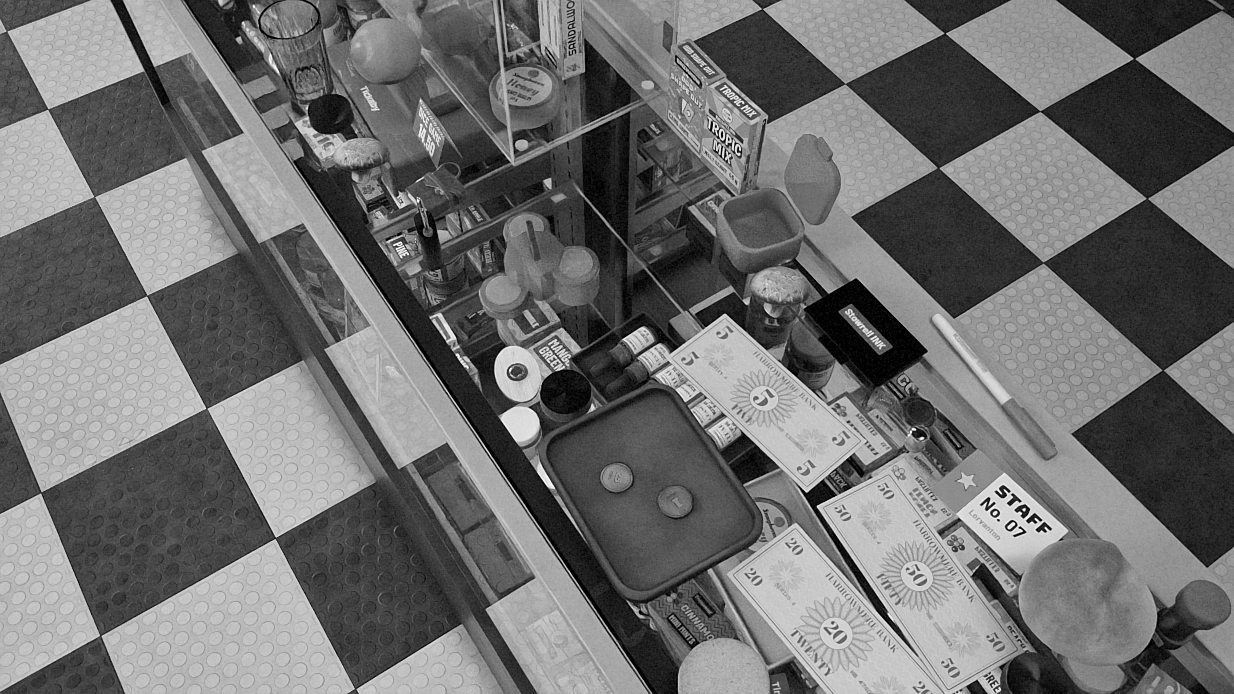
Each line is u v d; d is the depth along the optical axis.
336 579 1.745
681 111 0.961
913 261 2.102
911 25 2.474
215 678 1.658
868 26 2.472
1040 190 2.203
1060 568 0.686
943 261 2.102
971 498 0.786
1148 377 1.959
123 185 2.202
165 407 1.919
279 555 1.767
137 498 1.822
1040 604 0.688
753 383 0.839
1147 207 2.179
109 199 2.182
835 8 2.505
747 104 0.883
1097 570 0.677
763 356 0.852
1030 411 0.828
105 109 2.320
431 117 0.950
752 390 0.835
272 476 1.845
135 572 1.751
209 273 2.081
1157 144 2.274
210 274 2.080
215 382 1.947
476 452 0.807
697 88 0.915
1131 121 2.310
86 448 1.873
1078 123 2.306
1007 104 2.337
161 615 1.712
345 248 0.912
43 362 1.969
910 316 0.876
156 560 1.762
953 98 2.346
